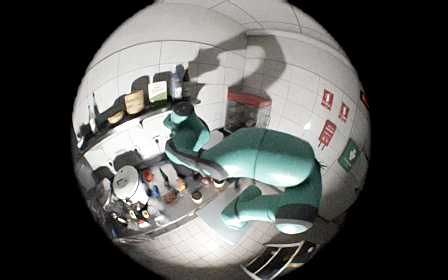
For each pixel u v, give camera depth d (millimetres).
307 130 864
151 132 767
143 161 758
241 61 1078
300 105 841
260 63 978
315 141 796
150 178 718
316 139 778
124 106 451
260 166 141
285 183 119
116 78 263
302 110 842
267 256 333
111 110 351
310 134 840
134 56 280
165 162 933
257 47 854
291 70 722
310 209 67
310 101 709
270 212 199
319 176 111
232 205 341
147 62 411
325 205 552
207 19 388
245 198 367
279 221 97
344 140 373
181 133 301
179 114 271
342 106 312
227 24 541
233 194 733
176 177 823
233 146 174
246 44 926
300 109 860
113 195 276
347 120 283
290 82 816
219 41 694
